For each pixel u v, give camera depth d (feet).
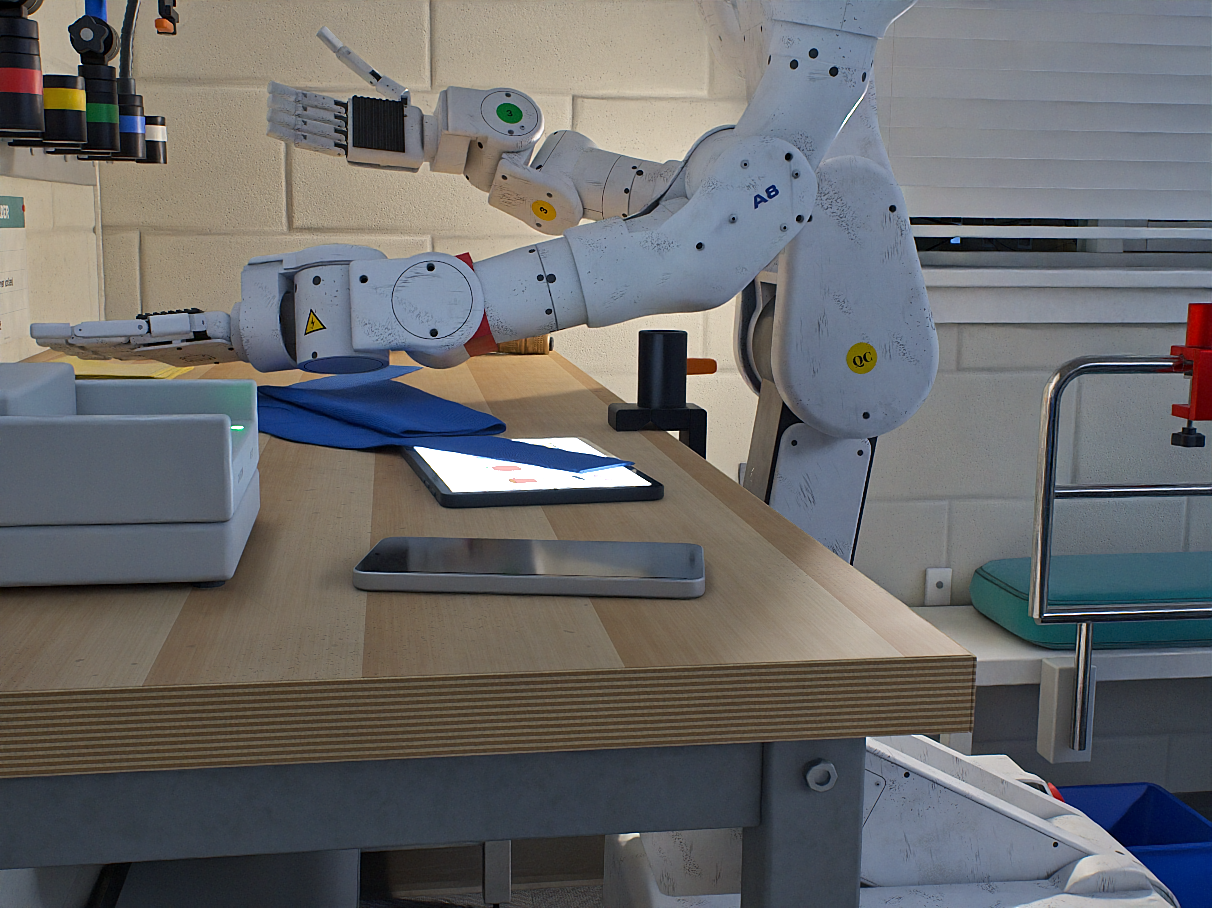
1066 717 6.563
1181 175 7.522
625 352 7.101
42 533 1.960
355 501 2.667
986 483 7.513
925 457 7.437
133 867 6.337
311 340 3.861
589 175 5.274
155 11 6.510
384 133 5.240
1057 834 4.860
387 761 1.790
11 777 1.598
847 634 1.843
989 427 7.466
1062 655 6.700
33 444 1.939
